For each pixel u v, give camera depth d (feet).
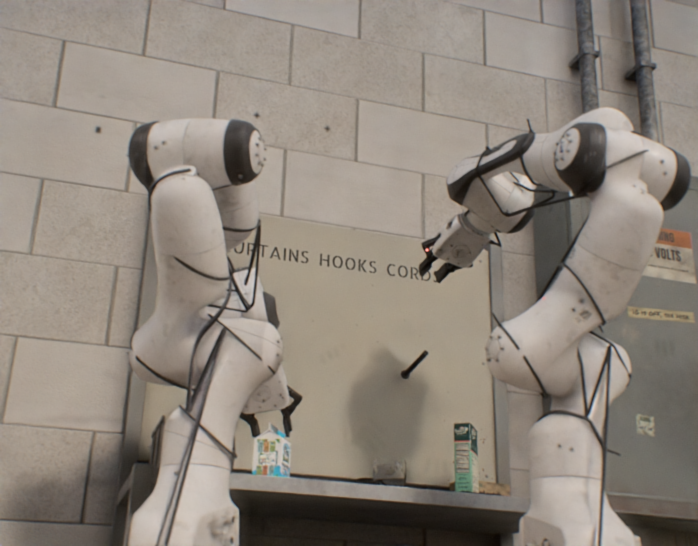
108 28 8.175
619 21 10.025
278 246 7.772
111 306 7.348
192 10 8.491
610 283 4.601
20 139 7.588
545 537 4.406
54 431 6.892
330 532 7.232
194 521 4.308
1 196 7.378
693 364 7.968
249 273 5.699
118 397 7.108
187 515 4.317
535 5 9.753
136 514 4.378
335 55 8.794
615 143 4.665
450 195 6.016
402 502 6.057
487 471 7.632
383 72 8.891
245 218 5.216
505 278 8.498
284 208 8.081
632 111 9.644
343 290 7.809
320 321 7.651
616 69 9.775
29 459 6.777
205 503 4.456
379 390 7.595
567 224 8.498
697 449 7.688
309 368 7.482
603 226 4.581
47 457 6.816
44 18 8.028
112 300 7.366
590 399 4.753
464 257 6.630
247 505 6.465
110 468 6.914
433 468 7.502
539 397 8.179
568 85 9.510
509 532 7.393
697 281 8.287
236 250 7.648
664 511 7.402
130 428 6.875
